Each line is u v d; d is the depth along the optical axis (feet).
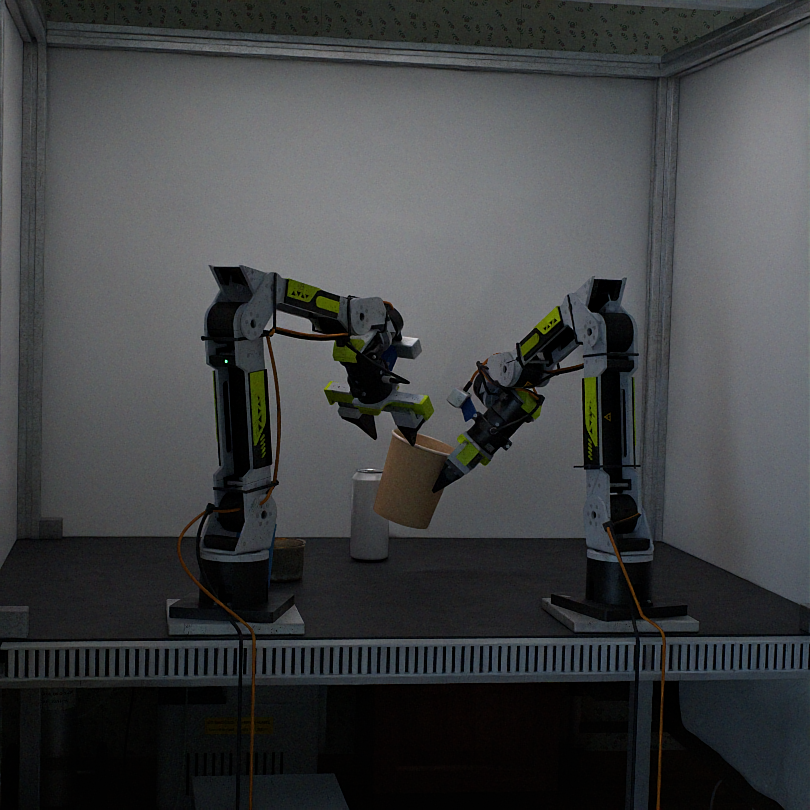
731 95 8.881
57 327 9.334
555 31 13.301
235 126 9.432
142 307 9.409
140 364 9.429
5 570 8.171
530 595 7.874
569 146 9.783
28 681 6.564
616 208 9.859
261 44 9.326
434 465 8.067
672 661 6.900
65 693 12.230
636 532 7.326
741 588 8.257
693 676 7.056
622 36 13.384
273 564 8.005
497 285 9.763
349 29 13.060
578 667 6.825
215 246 9.458
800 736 8.382
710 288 9.155
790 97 8.066
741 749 9.206
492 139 9.698
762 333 8.374
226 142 9.429
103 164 9.317
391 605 7.500
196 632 6.675
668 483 9.822
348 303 7.402
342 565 8.637
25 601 7.340
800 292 7.899
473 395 9.783
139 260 9.388
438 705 12.165
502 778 12.270
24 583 7.809
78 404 9.383
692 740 10.262
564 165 9.785
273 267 9.524
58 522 9.286
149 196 9.374
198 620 6.752
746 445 8.568
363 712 12.761
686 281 9.562
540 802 12.425
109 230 9.348
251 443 6.884
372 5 13.074
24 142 9.107
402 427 7.811
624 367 7.278
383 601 7.597
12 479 8.884
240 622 6.735
